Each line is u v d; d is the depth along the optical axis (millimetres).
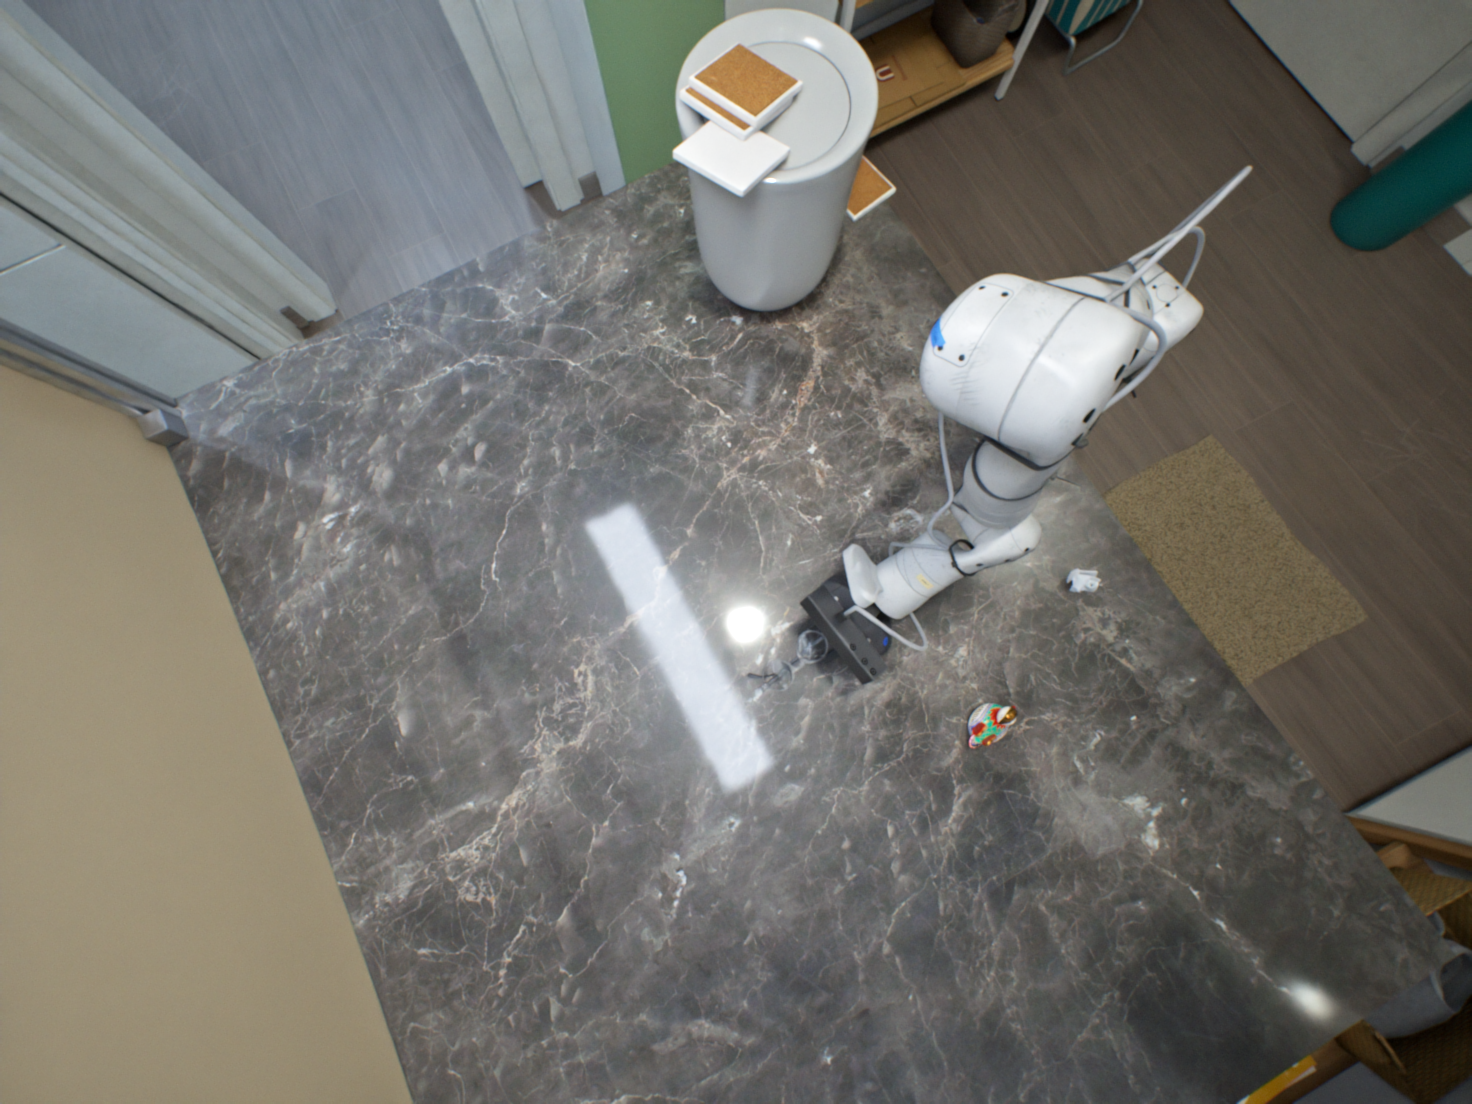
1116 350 298
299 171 1864
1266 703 1499
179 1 1995
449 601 870
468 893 789
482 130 1889
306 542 892
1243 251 1759
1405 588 1553
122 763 628
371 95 1919
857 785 810
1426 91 1637
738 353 946
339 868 798
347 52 1952
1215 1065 741
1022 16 1843
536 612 865
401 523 896
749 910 780
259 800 749
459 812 810
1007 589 862
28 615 623
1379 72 1708
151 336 1439
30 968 492
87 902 546
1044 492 892
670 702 837
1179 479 1612
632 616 862
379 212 1832
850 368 938
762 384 934
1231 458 1620
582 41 1202
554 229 998
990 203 1808
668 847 798
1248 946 766
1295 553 1564
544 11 1352
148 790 637
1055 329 308
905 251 980
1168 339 591
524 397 936
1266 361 1687
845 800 807
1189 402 1666
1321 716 1491
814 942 771
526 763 822
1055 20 1791
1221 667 836
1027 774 810
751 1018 755
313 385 945
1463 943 1183
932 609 858
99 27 1976
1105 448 1642
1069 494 891
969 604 859
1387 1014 1121
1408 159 1585
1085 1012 752
